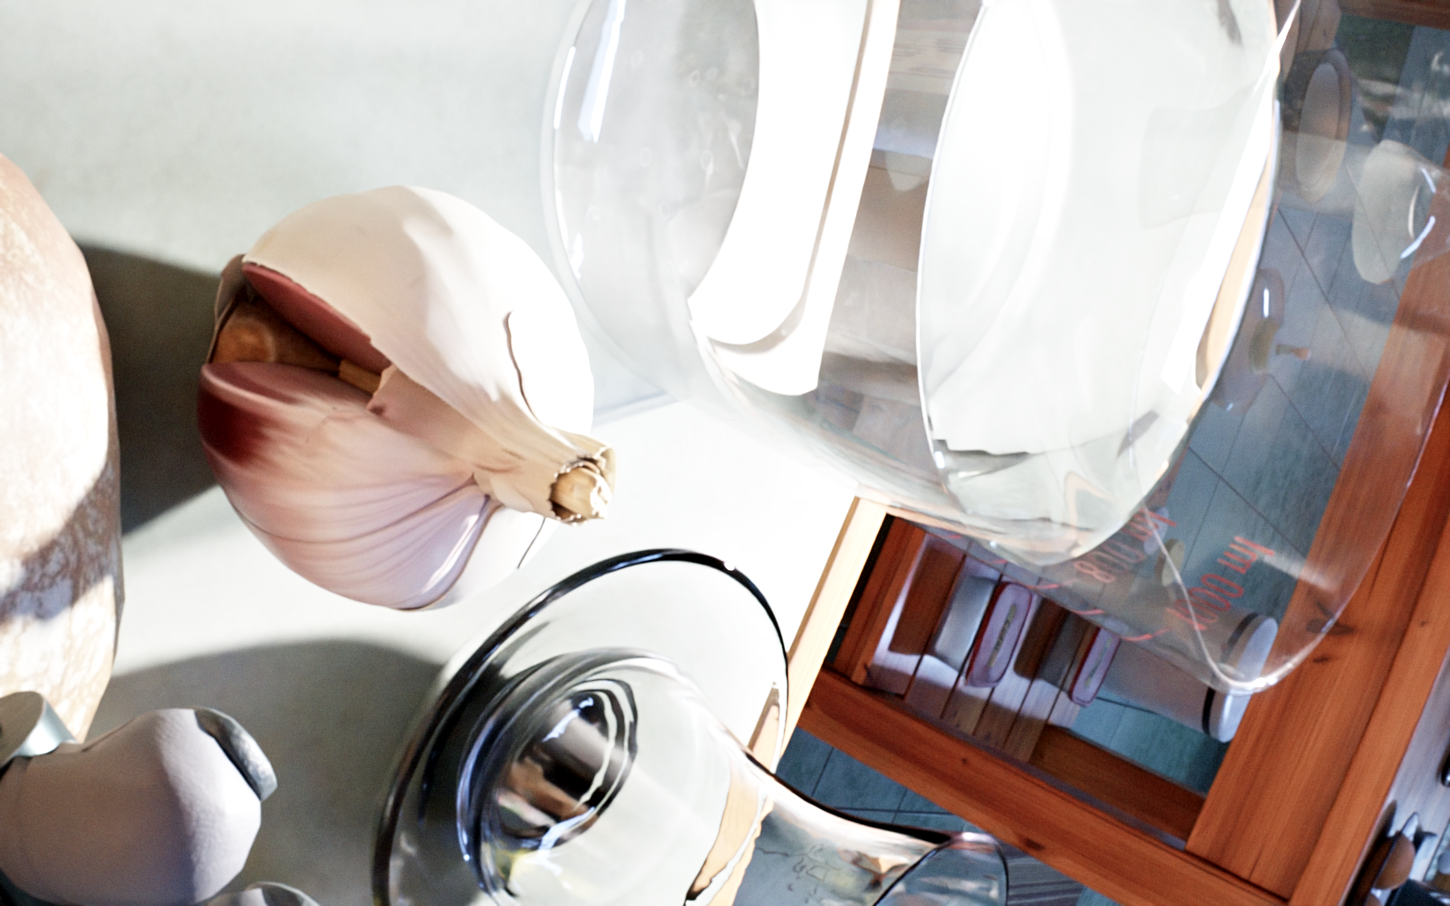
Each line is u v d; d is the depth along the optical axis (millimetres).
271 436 149
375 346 146
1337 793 1224
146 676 185
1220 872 1316
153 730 82
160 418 175
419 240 155
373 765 224
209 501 185
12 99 146
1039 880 2984
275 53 171
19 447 111
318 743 214
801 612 308
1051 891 3075
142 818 78
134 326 168
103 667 133
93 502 125
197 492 183
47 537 115
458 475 152
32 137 149
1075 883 3192
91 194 158
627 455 248
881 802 2263
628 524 254
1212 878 1318
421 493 150
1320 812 1277
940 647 1792
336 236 153
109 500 129
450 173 199
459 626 230
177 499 181
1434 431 1303
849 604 1979
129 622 181
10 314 111
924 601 1718
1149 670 2316
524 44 201
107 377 129
